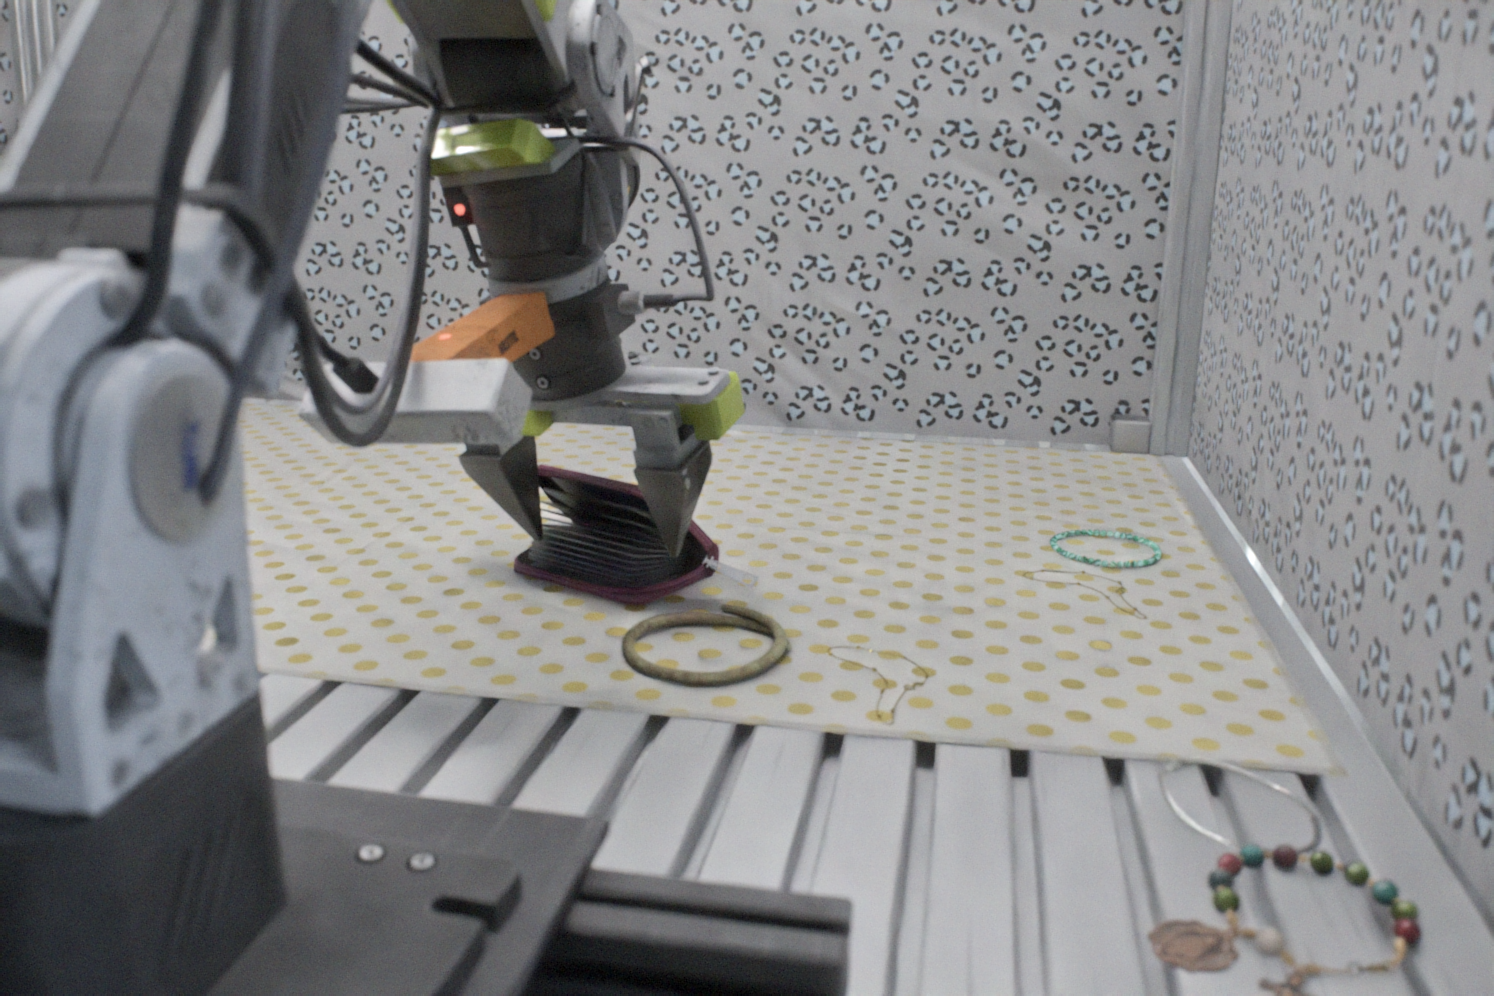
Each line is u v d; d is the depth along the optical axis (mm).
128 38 293
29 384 220
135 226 266
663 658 564
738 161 997
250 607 280
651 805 438
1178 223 919
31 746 239
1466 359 428
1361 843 415
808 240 1003
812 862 425
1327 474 589
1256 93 786
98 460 228
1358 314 554
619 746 481
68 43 295
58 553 231
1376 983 342
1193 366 944
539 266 555
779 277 1015
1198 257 922
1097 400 993
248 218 261
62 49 295
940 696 529
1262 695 532
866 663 562
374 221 1067
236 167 259
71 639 224
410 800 368
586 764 467
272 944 283
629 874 343
